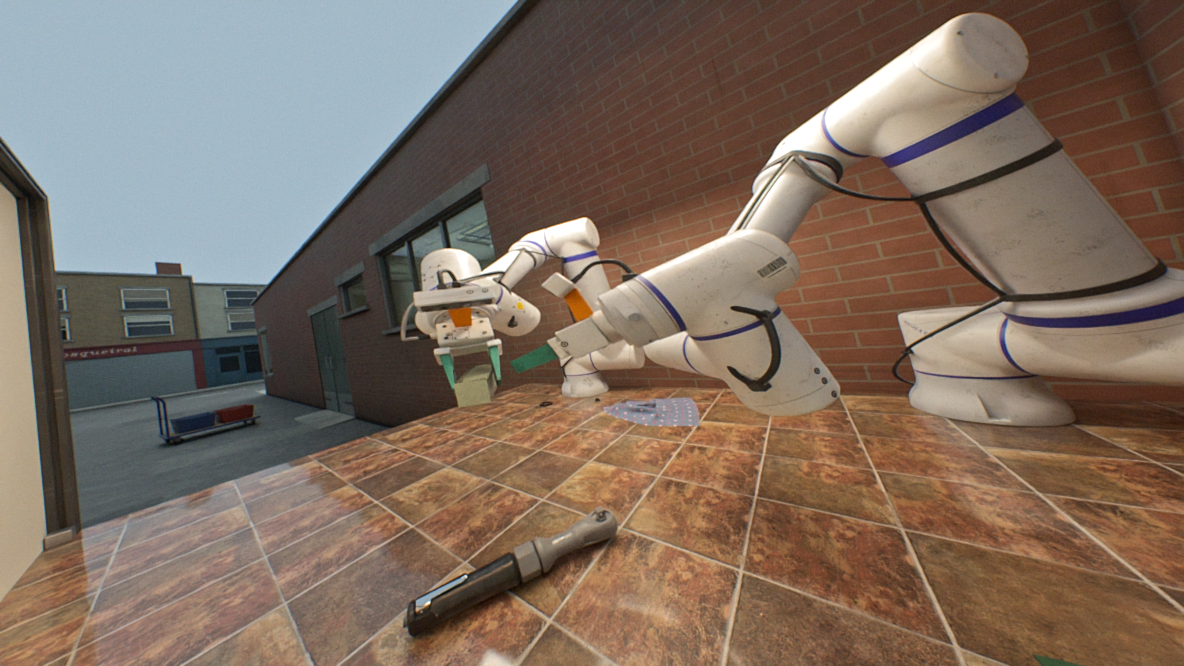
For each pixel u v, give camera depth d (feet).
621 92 4.692
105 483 9.186
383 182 10.029
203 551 1.555
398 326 10.552
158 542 1.693
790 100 3.455
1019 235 1.373
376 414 12.075
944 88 1.218
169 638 1.065
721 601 0.946
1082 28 2.346
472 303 1.189
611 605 0.979
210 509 2.015
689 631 0.870
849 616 0.855
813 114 3.344
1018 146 1.247
